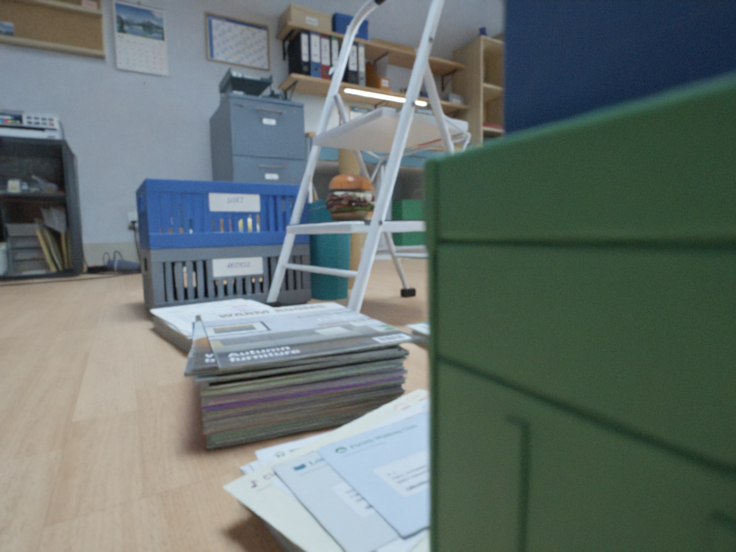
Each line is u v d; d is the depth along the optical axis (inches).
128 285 69.18
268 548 10.37
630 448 3.13
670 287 2.82
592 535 3.46
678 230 2.76
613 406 3.23
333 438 13.50
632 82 3.63
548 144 3.58
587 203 3.31
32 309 47.04
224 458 14.65
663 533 2.96
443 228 4.89
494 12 168.02
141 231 43.91
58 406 19.45
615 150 3.08
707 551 2.67
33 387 22.02
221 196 40.69
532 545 4.03
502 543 4.39
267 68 123.86
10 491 12.86
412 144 41.90
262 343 17.78
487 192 4.24
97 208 105.41
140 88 108.04
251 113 98.69
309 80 119.06
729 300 2.54
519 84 4.64
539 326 3.79
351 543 8.74
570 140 3.40
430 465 5.45
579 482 3.53
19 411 18.94
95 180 104.72
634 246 3.03
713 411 2.65
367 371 17.18
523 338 3.96
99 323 38.50
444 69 150.64
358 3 137.39
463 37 160.92
